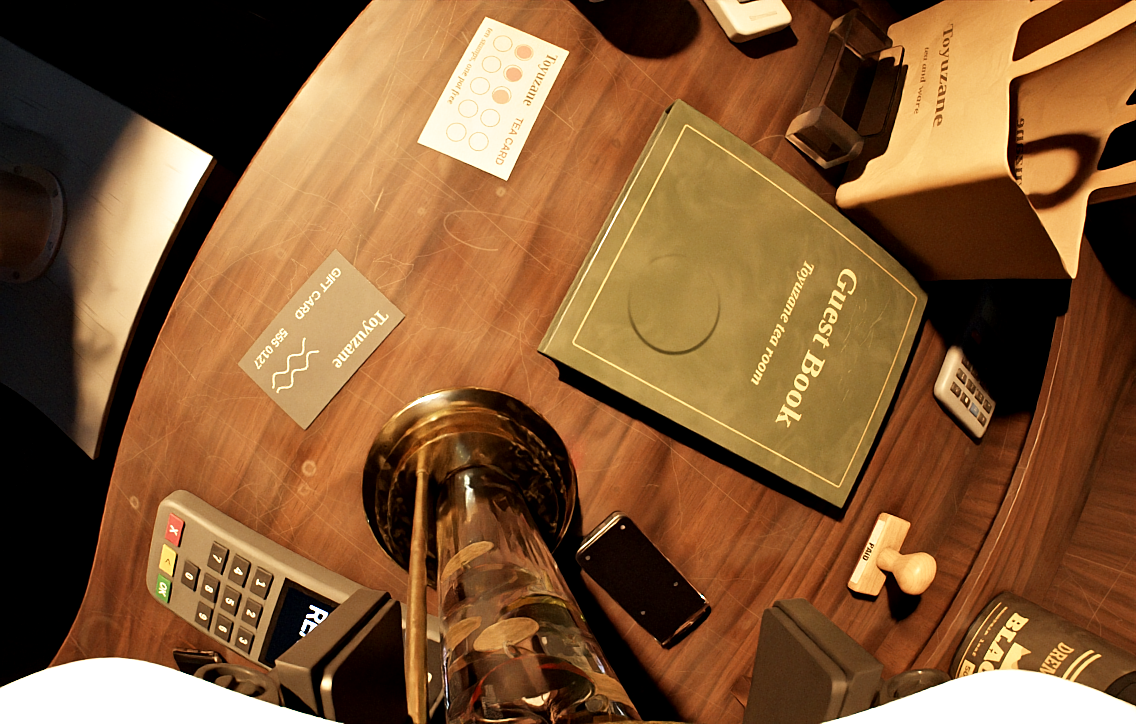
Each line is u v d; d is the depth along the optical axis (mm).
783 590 399
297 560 318
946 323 420
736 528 387
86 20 909
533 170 350
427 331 343
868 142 375
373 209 333
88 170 437
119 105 440
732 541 387
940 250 350
